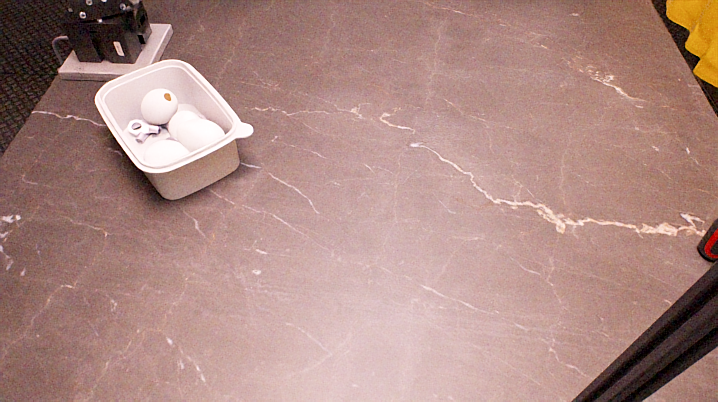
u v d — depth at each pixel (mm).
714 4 740
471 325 506
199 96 666
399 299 523
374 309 516
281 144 662
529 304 520
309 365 479
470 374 475
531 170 637
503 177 629
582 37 820
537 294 528
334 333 499
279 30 825
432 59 779
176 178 575
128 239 567
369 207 598
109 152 651
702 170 639
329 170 634
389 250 560
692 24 827
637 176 632
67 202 599
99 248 559
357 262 551
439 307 518
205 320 507
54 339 492
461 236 573
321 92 728
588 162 646
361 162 643
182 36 813
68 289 527
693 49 792
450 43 806
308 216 589
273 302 520
